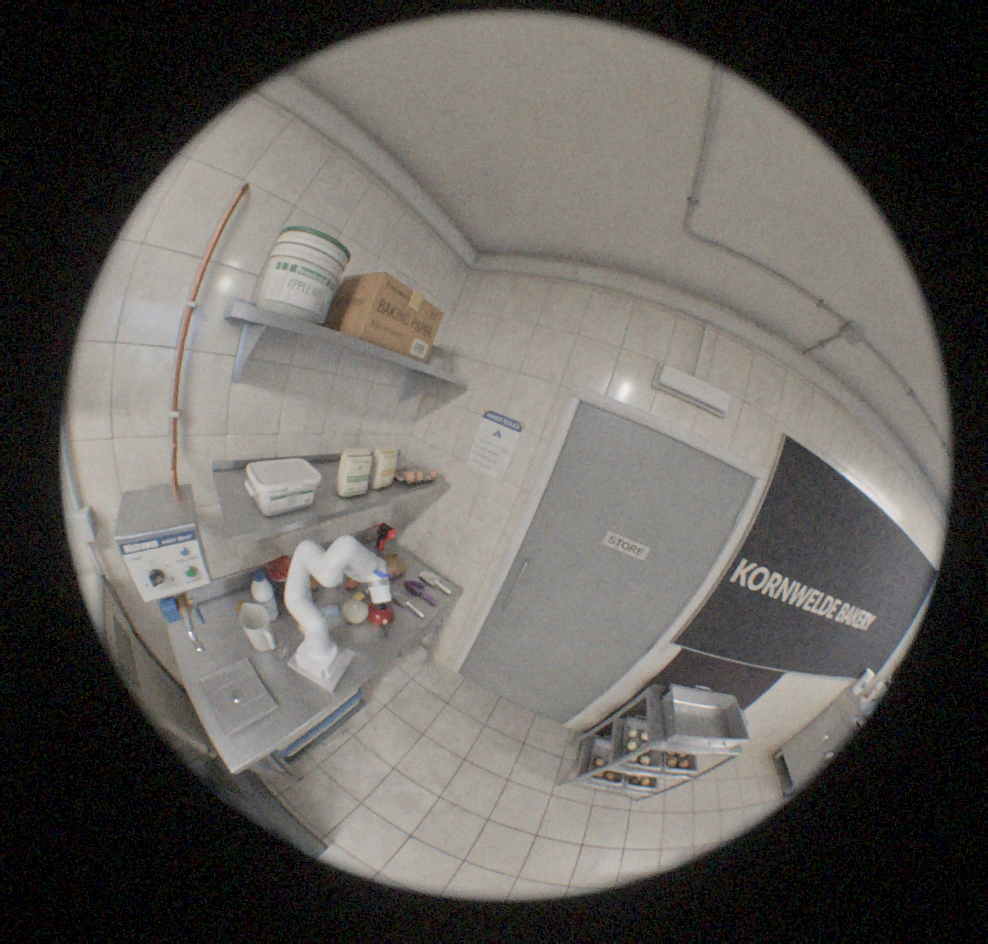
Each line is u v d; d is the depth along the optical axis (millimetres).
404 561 1290
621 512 995
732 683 710
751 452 759
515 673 1235
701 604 835
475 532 1260
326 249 379
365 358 905
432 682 1260
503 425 1167
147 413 209
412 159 477
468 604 1313
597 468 1026
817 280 273
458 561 1313
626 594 991
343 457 707
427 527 1377
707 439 829
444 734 901
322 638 496
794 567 629
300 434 758
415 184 614
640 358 925
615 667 1006
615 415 986
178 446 326
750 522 756
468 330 1212
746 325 684
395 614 918
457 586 1330
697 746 415
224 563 517
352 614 753
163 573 164
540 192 594
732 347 757
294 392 677
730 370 773
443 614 1116
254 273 367
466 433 1245
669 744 465
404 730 840
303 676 452
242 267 324
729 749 333
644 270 828
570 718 1108
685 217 445
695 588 865
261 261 365
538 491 1112
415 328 766
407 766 616
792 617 597
